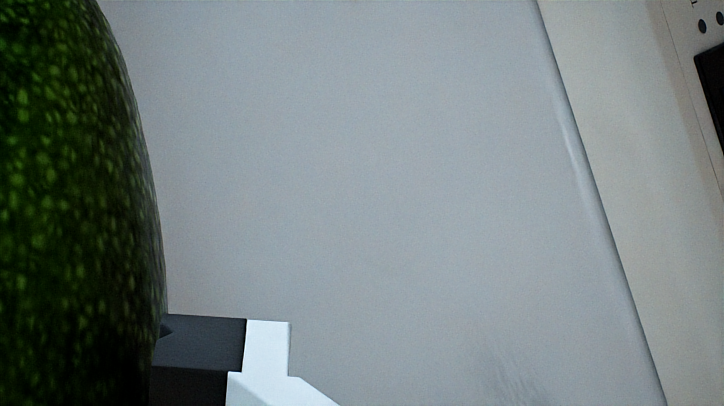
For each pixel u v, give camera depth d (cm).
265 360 19.5
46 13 21.6
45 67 21.1
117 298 20.7
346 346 60.4
